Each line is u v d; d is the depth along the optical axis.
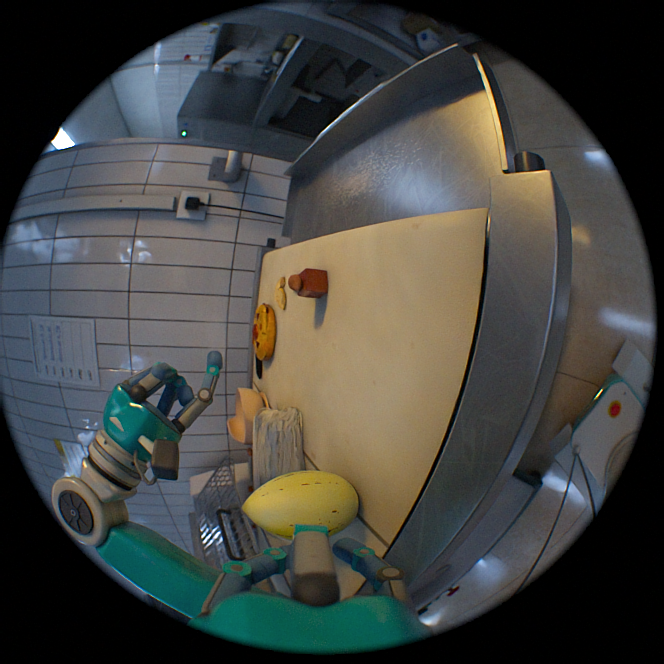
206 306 0.650
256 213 0.636
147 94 1.337
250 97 1.583
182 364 0.645
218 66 1.236
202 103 1.407
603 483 0.216
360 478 0.197
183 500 0.703
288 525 0.149
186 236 0.581
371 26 0.539
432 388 0.141
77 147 0.311
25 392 0.350
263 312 0.428
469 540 0.368
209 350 0.677
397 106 0.222
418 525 0.123
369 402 0.196
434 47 0.615
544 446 0.582
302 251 0.334
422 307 0.152
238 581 0.062
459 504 0.101
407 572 0.116
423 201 0.218
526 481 0.538
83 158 0.344
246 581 0.065
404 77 0.163
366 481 0.189
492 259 0.101
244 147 0.583
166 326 0.604
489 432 0.097
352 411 0.216
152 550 0.100
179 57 0.928
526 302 0.085
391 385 0.175
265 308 0.434
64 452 0.441
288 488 0.171
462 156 0.167
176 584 0.086
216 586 0.054
